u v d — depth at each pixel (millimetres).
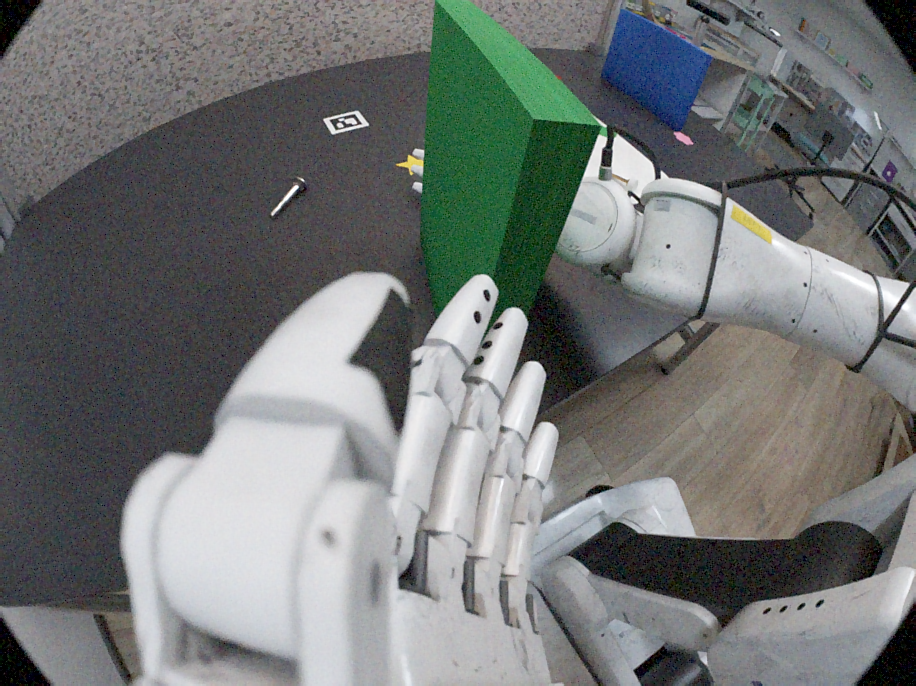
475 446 102
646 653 549
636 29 648
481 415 111
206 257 408
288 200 453
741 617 209
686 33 1258
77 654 368
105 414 294
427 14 701
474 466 99
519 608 95
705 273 252
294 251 421
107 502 250
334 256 421
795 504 1052
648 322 415
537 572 694
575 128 118
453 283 279
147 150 536
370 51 729
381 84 665
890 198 2202
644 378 1297
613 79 796
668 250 258
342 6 599
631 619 414
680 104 662
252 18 522
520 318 133
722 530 1014
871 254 2329
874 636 55
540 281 192
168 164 508
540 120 114
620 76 771
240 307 377
